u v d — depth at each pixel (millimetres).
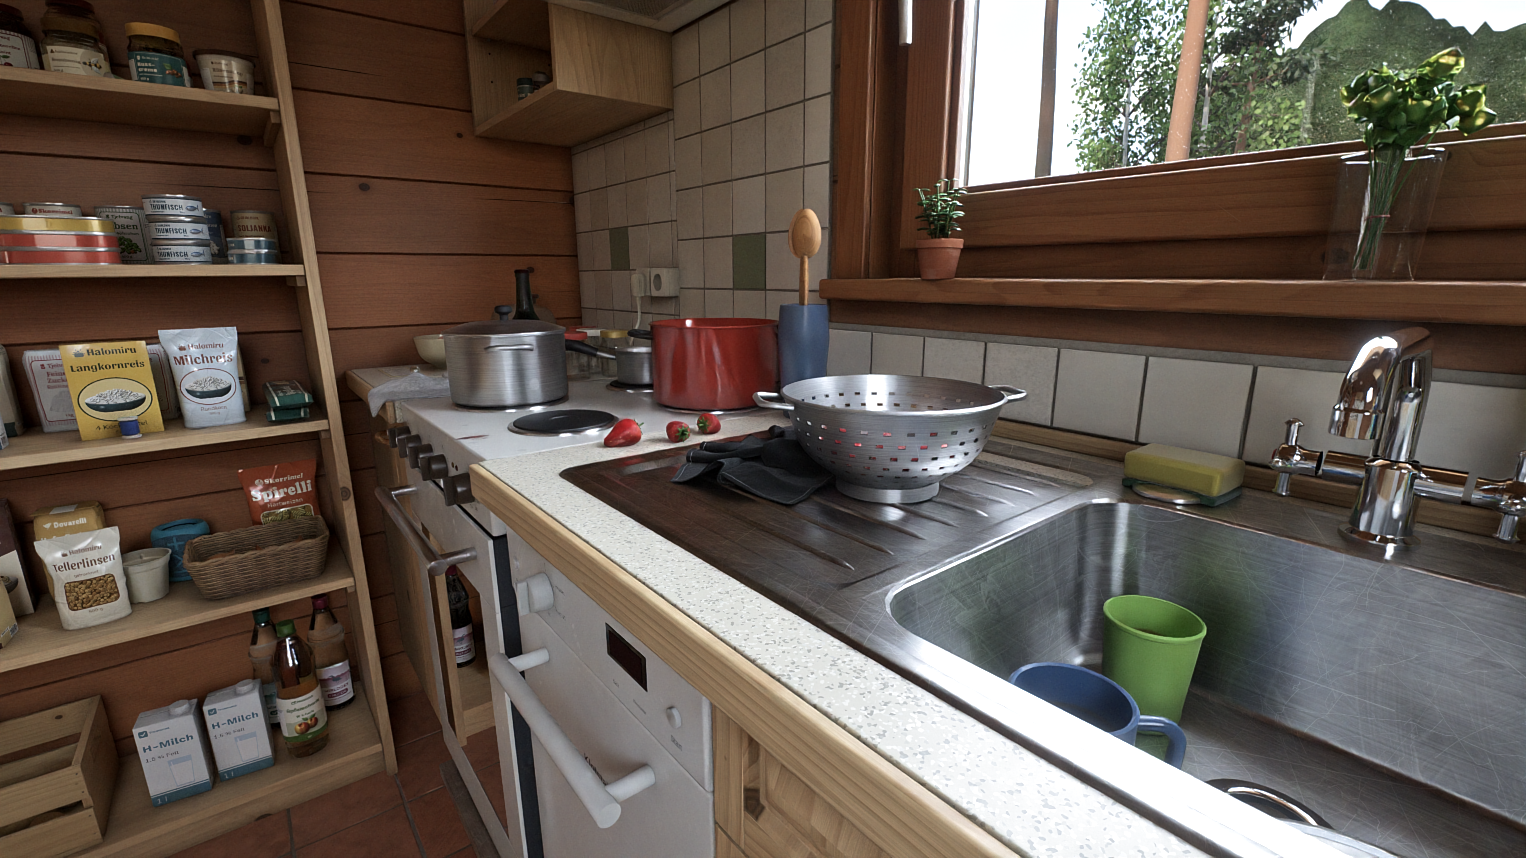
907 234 1015
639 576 481
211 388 1238
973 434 591
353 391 1496
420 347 1526
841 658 377
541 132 1612
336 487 1394
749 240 1259
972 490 673
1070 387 814
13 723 1291
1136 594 638
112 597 1198
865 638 390
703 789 509
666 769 554
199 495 1441
